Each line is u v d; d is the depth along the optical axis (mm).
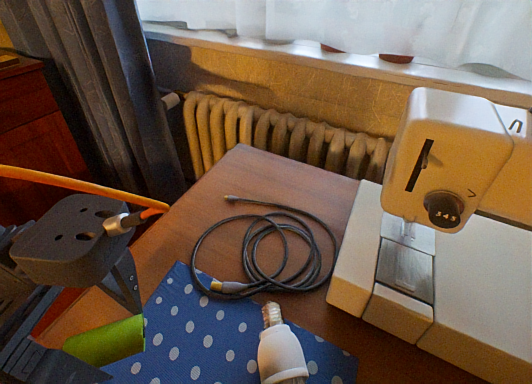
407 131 228
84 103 982
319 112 905
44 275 140
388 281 290
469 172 216
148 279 354
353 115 855
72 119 1163
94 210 160
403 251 321
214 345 294
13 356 162
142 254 384
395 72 644
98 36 742
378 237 338
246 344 295
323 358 287
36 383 162
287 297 340
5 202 901
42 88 915
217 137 935
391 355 291
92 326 307
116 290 255
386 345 299
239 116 892
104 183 1381
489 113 229
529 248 329
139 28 784
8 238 173
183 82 1125
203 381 268
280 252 393
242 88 1001
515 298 279
